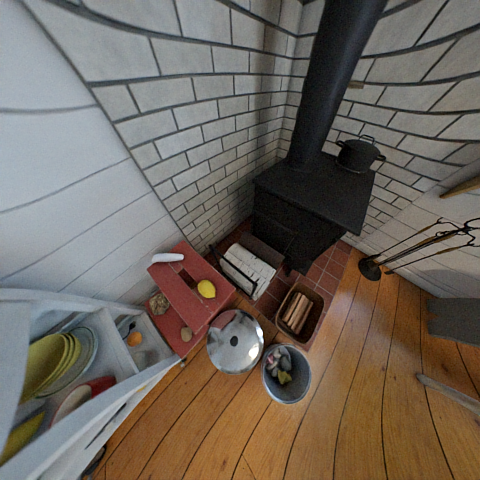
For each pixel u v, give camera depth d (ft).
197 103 1.358
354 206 1.502
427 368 2.035
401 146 1.774
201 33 0.995
